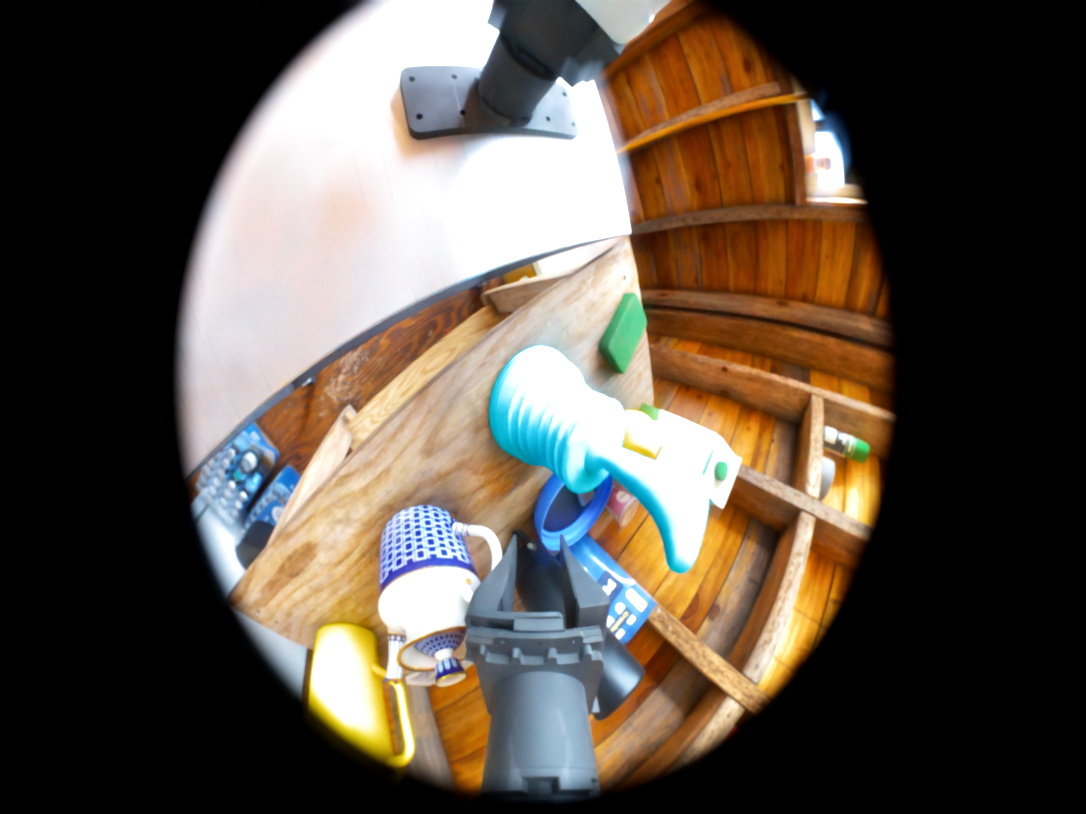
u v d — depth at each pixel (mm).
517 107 124
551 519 354
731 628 243
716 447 294
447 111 114
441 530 184
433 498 227
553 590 205
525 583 222
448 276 163
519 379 232
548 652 73
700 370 781
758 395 571
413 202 132
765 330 664
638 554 521
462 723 261
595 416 171
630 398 417
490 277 730
